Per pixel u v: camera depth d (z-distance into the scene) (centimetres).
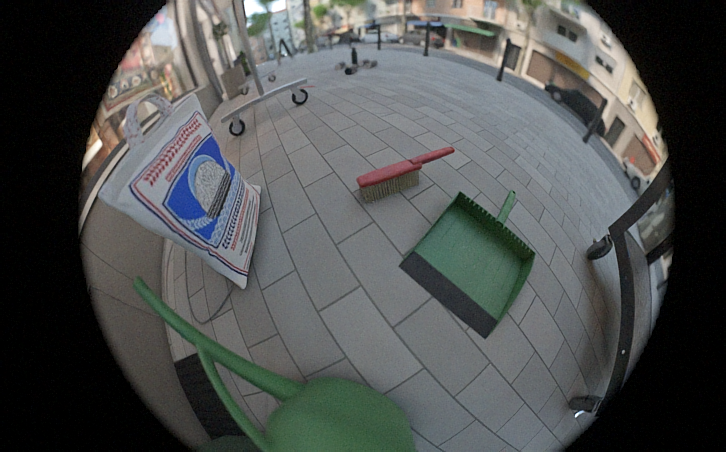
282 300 28.7
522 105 104.6
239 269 27.9
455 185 43.8
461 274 30.7
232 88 138.3
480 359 21.3
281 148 55.8
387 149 52.1
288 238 36.2
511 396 14.2
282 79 148.3
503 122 71.0
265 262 32.9
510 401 13.4
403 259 32.9
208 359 8.3
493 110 79.9
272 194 43.5
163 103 7.6
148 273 19.3
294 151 53.9
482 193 42.3
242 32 28.9
